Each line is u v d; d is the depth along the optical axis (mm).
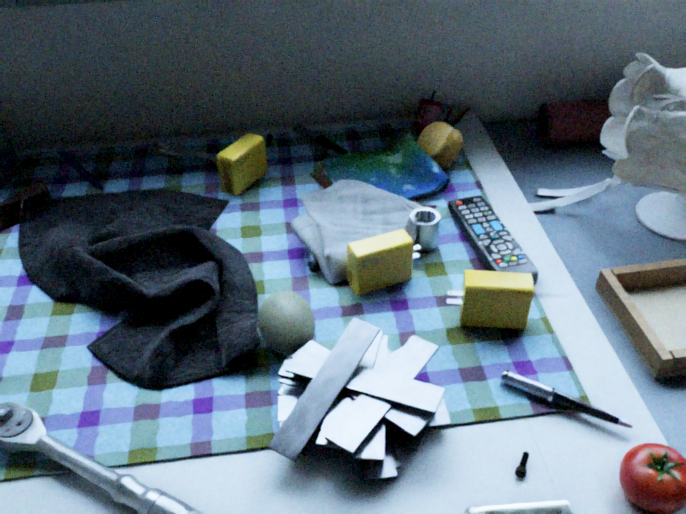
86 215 893
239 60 1005
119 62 983
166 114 1046
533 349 703
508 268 770
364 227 853
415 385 611
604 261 850
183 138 1058
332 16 980
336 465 607
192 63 998
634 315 732
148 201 875
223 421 642
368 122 1084
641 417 639
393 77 1055
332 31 994
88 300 761
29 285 796
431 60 1044
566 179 991
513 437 625
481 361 692
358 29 997
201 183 953
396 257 751
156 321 739
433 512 570
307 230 812
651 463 551
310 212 874
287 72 1027
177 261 802
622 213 925
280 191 932
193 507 579
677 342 735
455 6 993
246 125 1076
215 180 958
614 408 648
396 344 712
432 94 1011
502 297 692
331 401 606
